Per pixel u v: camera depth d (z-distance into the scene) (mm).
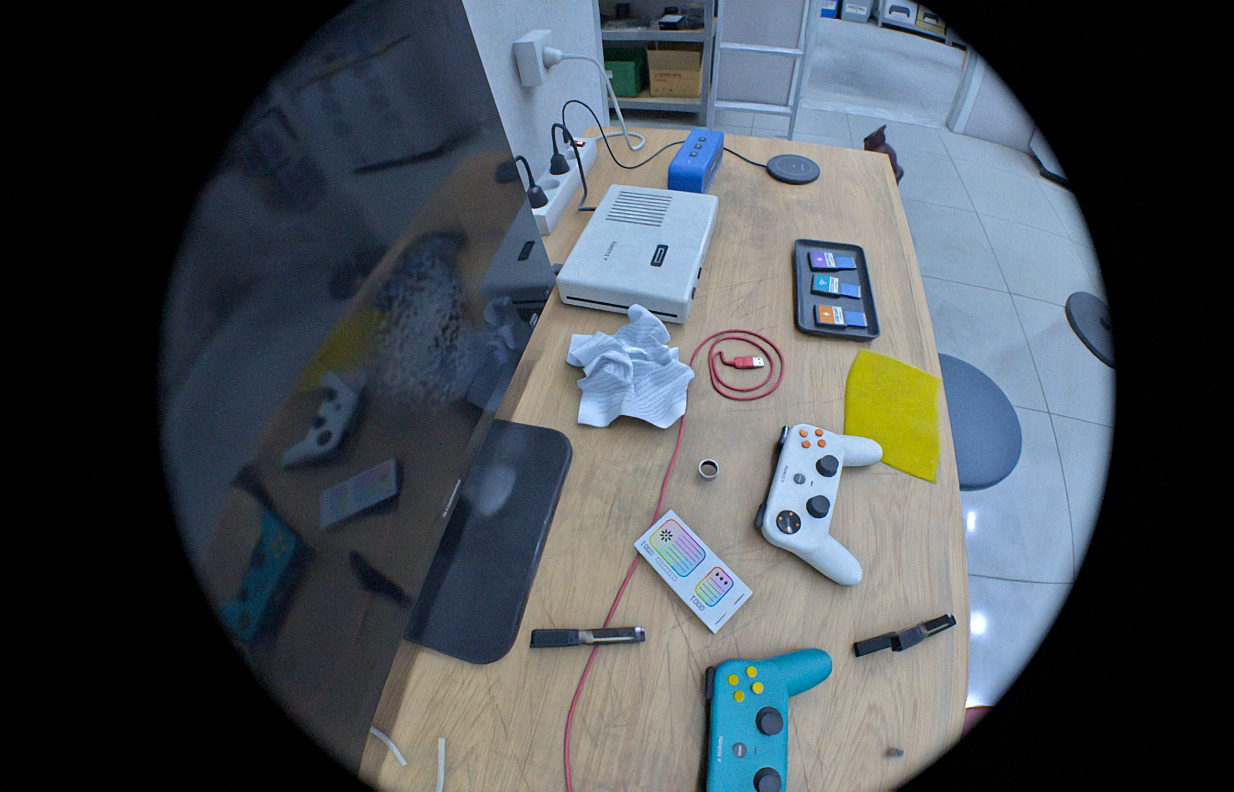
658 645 351
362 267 224
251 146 148
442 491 319
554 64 675
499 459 445
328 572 218
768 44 2305
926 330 529
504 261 370
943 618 328
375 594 255
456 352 319
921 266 1659
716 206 624
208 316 146
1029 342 1411
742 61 2426
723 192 725
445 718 322
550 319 574
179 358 134
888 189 718
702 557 379
